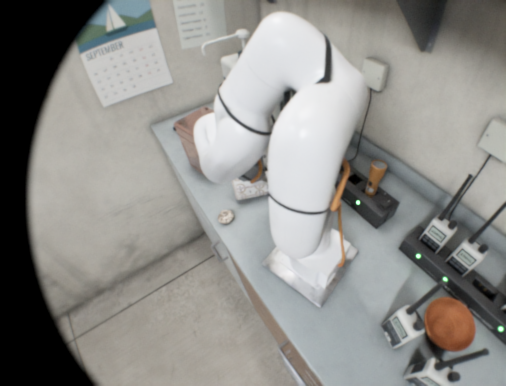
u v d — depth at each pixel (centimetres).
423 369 40.7
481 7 45.2
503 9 41.7
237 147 34.3
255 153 36.2
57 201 94.5
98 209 111.2
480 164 63.5
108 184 108.0
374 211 69.6
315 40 26.2
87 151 93.3
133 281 147.9
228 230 71.1
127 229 129.5
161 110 105.3
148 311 136.7
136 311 136.0
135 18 76.7
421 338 53.7
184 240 164.9
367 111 84.8
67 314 128.5
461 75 56.7
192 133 70.6
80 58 71.9
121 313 134.3
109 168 104.2
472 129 61.0
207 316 137.6
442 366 36.9
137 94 94.1
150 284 147.6
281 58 26.5
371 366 49.9
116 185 111.1
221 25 99.0
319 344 52.7
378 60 72.2
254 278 62.1
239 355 125.3
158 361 119.8
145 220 134.3
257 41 26.5
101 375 109.7
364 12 68.2
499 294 54.8
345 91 25.7
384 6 62.6
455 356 50.9
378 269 64.8
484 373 48.0
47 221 94.9
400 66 68.5
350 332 54.5
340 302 58.9
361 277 63.2
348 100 25.5
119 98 90.2
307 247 35.5
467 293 55.2
